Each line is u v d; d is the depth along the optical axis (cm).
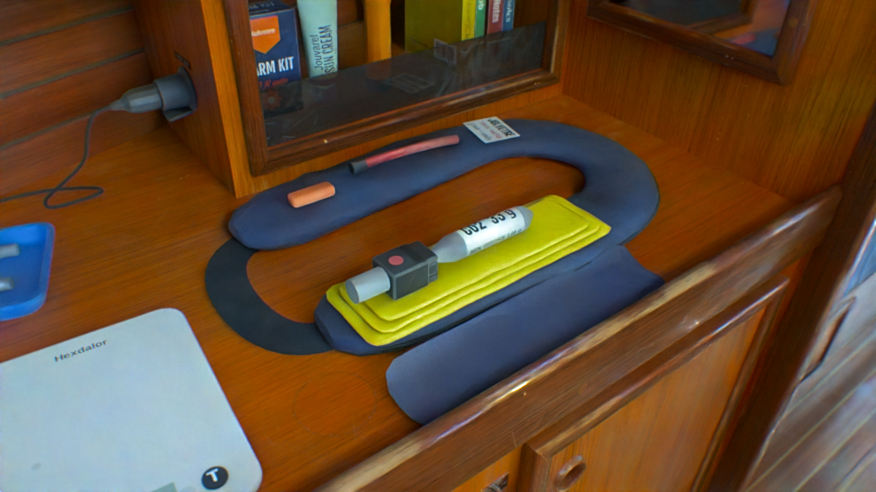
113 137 86.4
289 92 83.9
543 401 51.8
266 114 83.7
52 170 81.0
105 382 51.6
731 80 79.6
